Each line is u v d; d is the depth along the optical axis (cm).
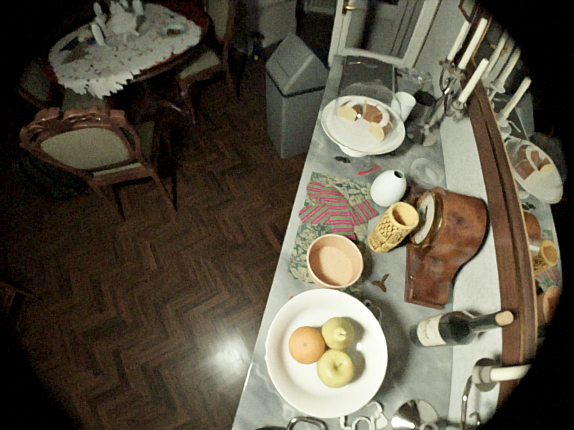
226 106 245.7
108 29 153.2
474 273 63.8
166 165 209.4
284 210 189.7
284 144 197.5
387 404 57.3
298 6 358.5
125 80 154.5
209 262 169.6
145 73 156.7
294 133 191.4
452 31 103.1
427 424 48.6
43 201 191.6
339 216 80.6
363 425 55.2
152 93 218.3
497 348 48.0
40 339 140.7
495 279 55.2
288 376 51.3
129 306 154.5
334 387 46.2
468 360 56.2
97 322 148.8
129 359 139.5
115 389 131.0
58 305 152.4
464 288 66.5
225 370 138.8
